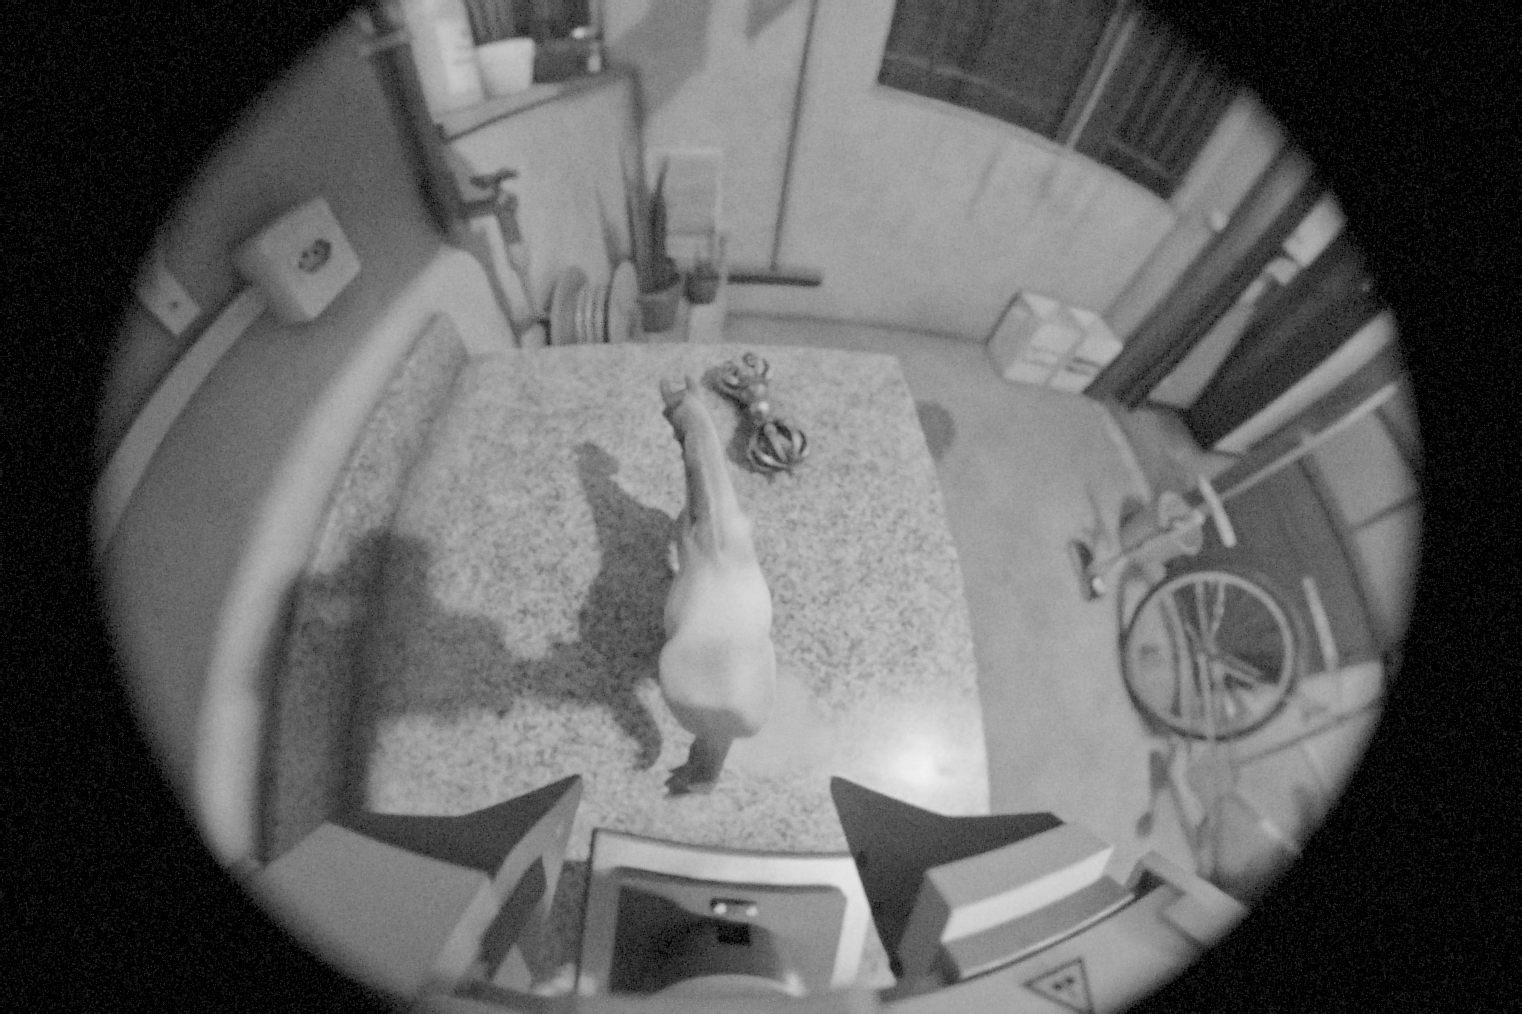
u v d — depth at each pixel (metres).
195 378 0.101
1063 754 0.943
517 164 0.414
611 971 0.131
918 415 1.567
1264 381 1.290
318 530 0.211
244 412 0.144
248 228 0.108
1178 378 1.657
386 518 0.283
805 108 0.891
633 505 0.325
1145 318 1.360
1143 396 1.660
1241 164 0.610
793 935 0.157
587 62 0.520
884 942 0.052
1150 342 1.384
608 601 0.285
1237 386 1.481
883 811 0.078
